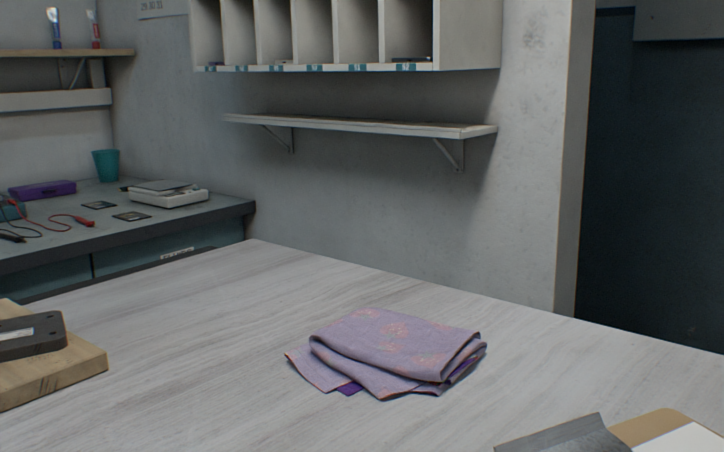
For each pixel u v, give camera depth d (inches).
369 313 21.58
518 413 17.14
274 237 62.14
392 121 47.85
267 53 47.39
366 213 53.54
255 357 20.67
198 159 67.65
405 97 48.38
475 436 16.14
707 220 87.17
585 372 19.27
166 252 57.67
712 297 88.87
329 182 55.61
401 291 26.23
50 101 70.83
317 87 54.13
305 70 44.18
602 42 91.18
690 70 84.60
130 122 75.00
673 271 91.55
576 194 44.14
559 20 39.51
